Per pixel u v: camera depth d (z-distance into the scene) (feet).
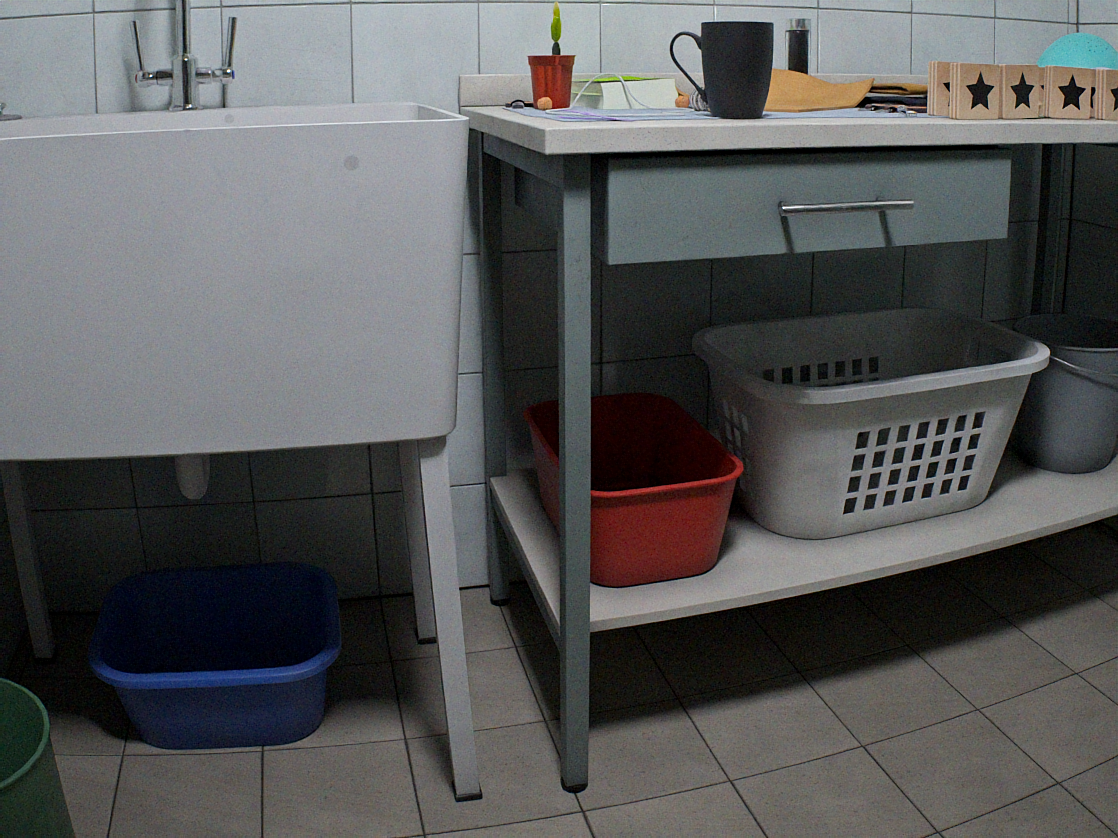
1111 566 5.239
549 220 4.246
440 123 3.135
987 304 6.098
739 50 3.536
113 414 3.068
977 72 3.724
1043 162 5.844
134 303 3.013
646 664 4.705
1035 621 4.771
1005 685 4.230
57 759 3.680
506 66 5.115
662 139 3.296
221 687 3.826
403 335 3.252
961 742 3.844
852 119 3.661
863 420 4.172
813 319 5.208
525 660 4.763
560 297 3.438
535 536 4.488
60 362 2.990
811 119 3.642
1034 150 6.017
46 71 4.552
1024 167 6.015
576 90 4.868
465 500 5.427
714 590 3.948
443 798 3.691
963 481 4.854
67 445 3.049
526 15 5.099
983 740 3.832
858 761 3.813
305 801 3.622
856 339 5.272
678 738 4.088
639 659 4.753
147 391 3.081
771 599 3.935
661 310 5.533
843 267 5.779
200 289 3.057
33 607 4.378
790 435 4.190
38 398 2.994
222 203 3.019
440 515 3.458
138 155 2.924
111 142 2.895
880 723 4.070
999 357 6.193
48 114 4.587
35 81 4.545
